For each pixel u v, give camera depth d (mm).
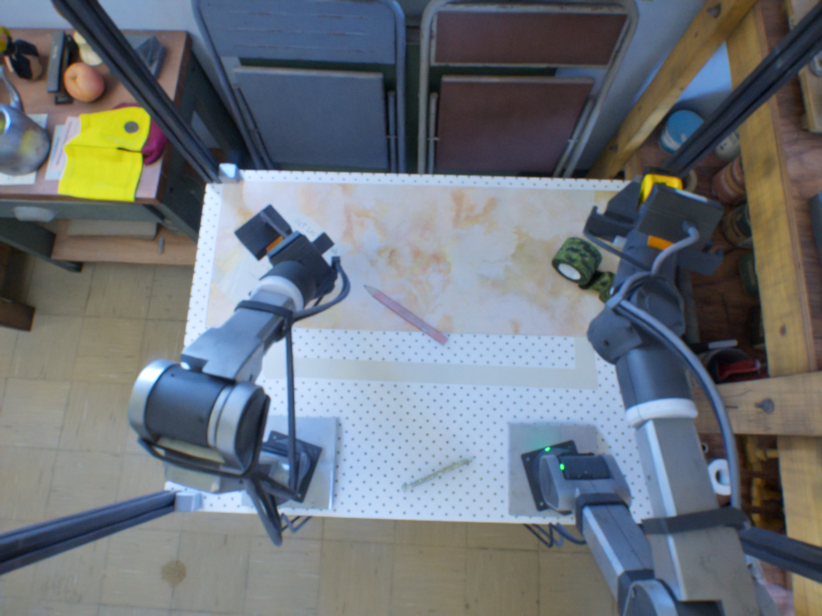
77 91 1081
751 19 920
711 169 1381
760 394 806
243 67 1156
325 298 863
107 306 1744
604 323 485
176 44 1174
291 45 1103
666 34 1131
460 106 1225
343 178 920
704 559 365
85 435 1639
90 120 1113
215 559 1546
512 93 1178
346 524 1568
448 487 790
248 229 682
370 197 908
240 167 1658
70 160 1096
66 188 1079
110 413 1655
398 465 799
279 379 833
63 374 1688
